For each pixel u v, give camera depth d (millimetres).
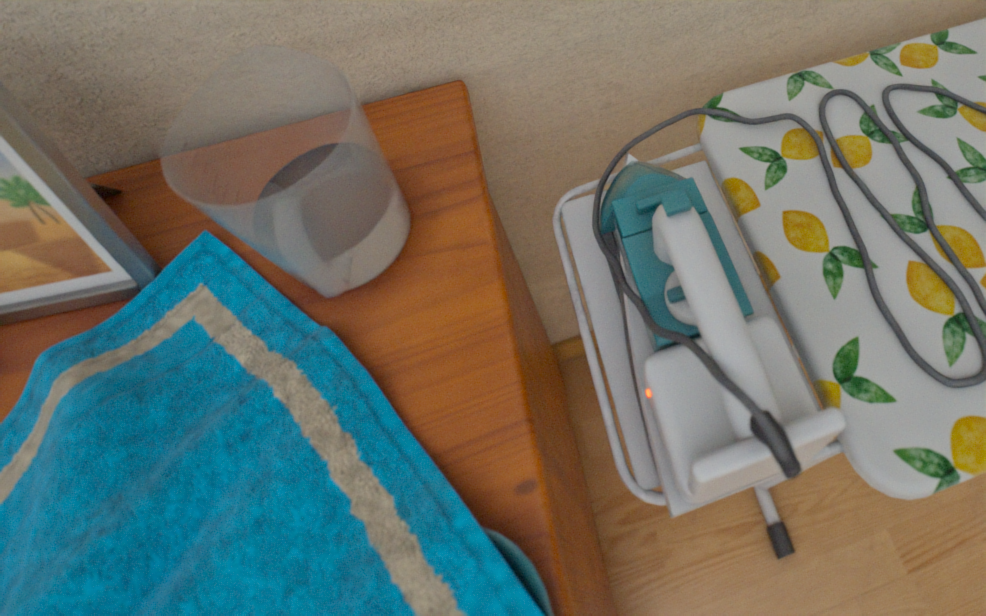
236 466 385
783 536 1092
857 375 483
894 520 1125
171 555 359
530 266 981
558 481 664
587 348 519
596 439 1221
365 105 589
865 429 461
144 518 356
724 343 375
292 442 391
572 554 612
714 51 727
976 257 537
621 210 506
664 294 459
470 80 640
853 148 608
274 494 369
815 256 543
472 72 632
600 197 569
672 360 434
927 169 591
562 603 361
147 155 582
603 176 587
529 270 990
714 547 1111
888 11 774
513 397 428
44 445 402
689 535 1122
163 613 332
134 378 421
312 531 365
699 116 644
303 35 538
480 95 661
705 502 423
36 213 425
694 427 409
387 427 412
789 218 566
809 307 516
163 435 403
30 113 512
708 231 492
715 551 1107
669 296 444
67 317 474
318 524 368
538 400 682
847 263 538
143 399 412
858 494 1150
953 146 605
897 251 543
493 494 394
